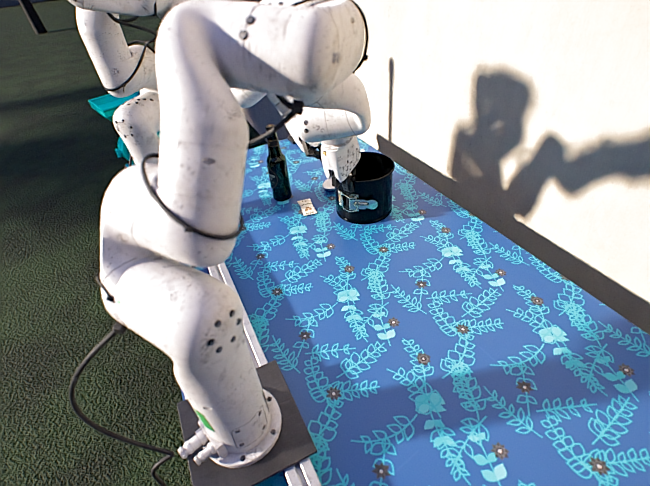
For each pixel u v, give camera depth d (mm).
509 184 1101
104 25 817
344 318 817
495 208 1184
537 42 883
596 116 819
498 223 1193
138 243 422
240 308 437
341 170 900
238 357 462
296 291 892
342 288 885
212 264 401
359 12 461
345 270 931
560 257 1025
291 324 817
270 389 653
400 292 859
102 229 425
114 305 436
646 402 621
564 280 841
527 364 694
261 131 3546
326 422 647
